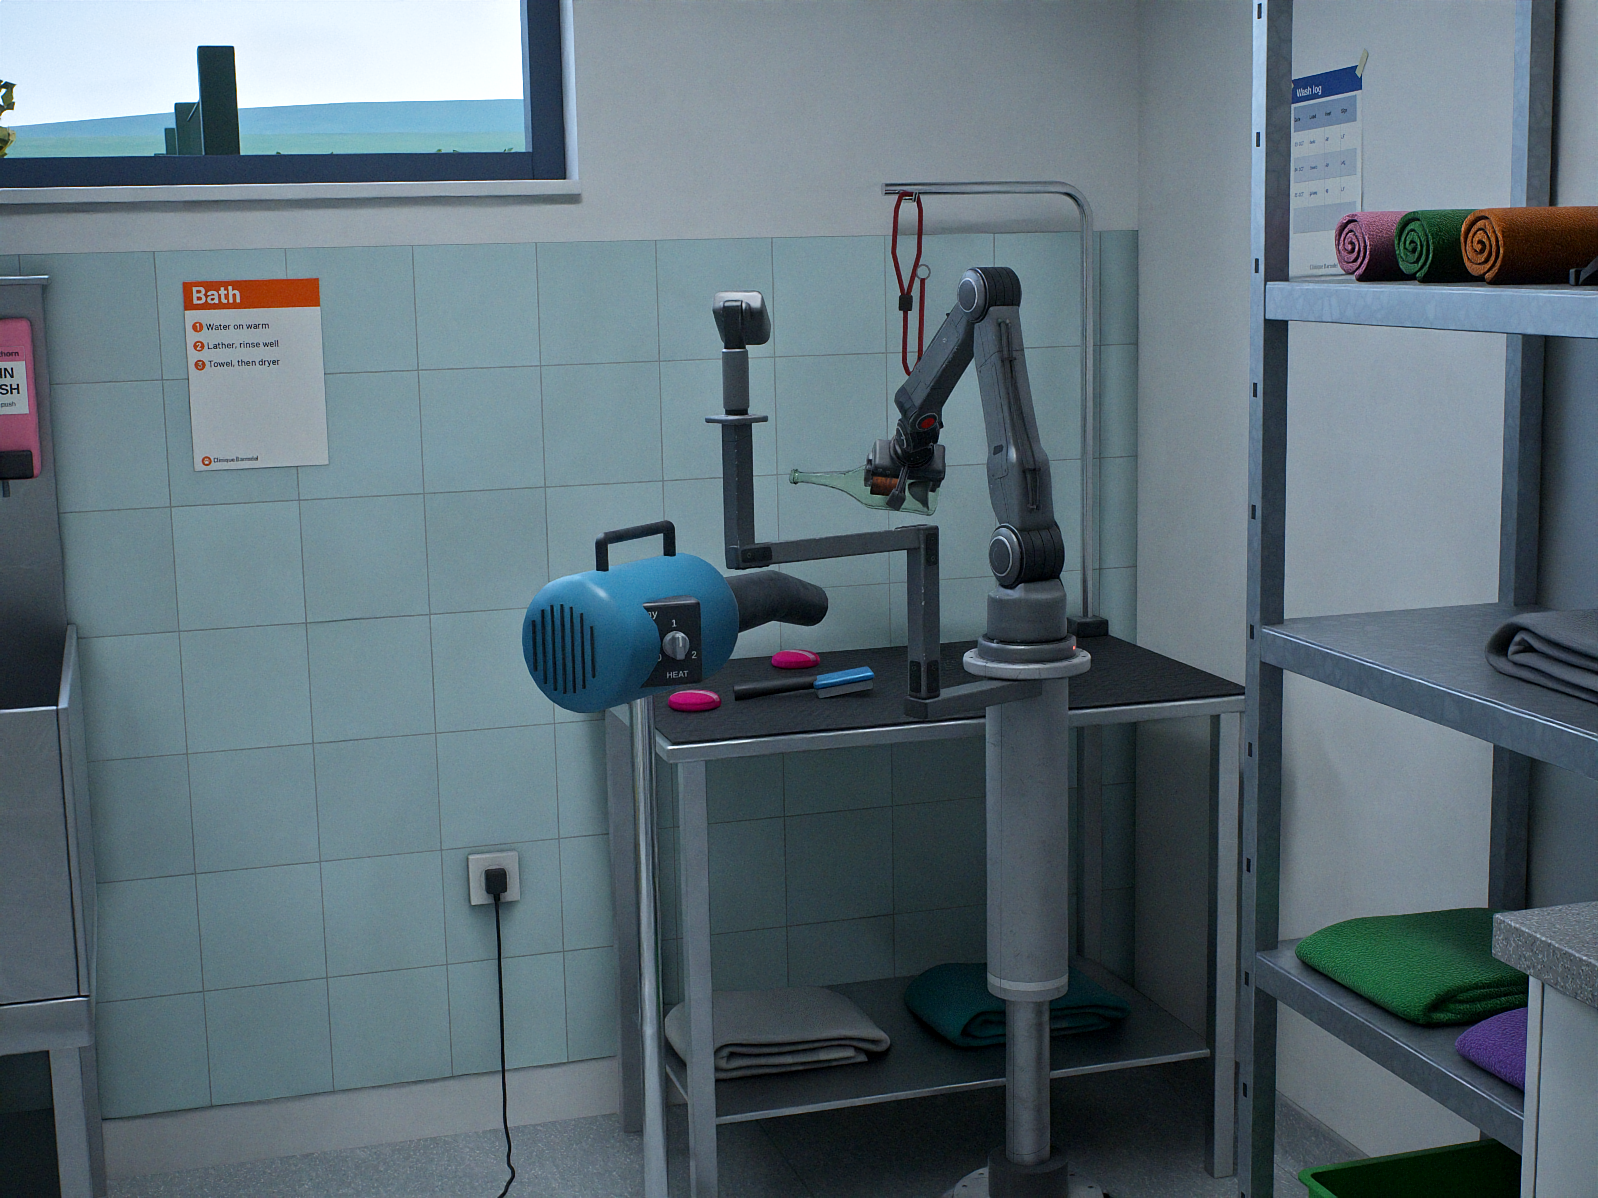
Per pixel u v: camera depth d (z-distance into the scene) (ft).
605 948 12.520
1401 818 10.530
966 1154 12.023
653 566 9.091
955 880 13.091
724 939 12.721
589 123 11.800
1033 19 12.433
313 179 11.762
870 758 12.814
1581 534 9.070
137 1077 11.858
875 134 12.268
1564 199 9.024
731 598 9.269
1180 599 12.613
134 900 11.711
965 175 12.457
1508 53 9.315
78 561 11.366
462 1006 12.327
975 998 11.769
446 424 11.810
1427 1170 9.287
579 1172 11.893
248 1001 11.971
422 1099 12.355
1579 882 9.237
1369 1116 10.991
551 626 8.769
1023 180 12.562
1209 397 12.109
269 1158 12.150
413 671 11.960
